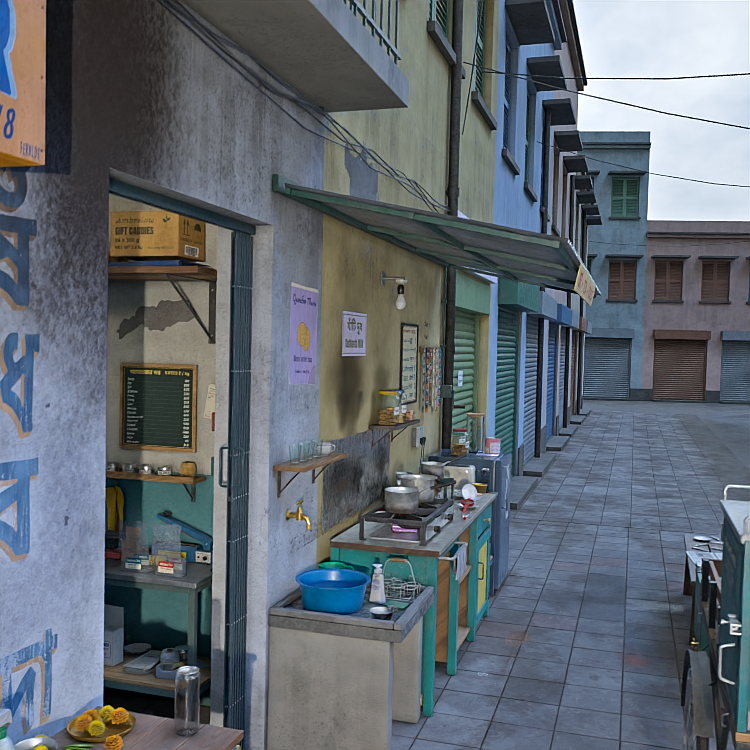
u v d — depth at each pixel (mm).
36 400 2217
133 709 4149
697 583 4884
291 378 3855
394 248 5411
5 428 2111
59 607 2336
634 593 6341
